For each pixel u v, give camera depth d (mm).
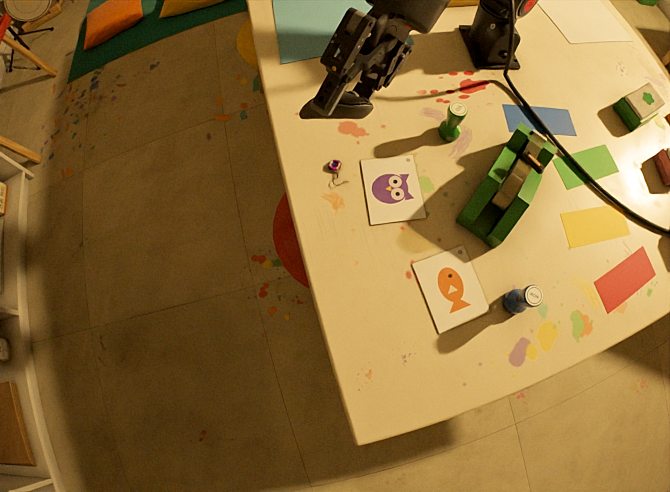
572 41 552
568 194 471
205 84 1239
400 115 502
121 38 1338
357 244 454
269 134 1174
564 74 530
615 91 525
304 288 1044
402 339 425
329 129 496
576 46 551
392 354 420
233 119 1193
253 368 986
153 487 878
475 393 406
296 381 977
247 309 1029
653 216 463
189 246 1078
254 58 868
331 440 933
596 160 484
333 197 470
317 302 437
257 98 1214
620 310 426
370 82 394
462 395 406
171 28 1332
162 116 1207
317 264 448
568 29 561
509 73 526
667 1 1371
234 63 1262
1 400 822
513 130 495
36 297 1032
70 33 1397
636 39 571
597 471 873
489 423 937
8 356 882
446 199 469
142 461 900
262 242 1079
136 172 1149
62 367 970
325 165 482
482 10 463
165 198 1121
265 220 1097
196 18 1342
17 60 1387
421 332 426
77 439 905
